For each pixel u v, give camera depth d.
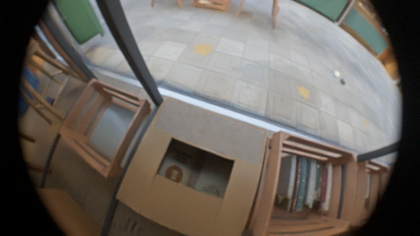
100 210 0.336
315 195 0.324
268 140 0.377
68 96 0.571
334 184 0.326
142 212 0.228
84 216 0.276
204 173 0.437
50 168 0.345
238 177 0.287
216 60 0.761
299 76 0.766
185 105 0.370
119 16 0.147
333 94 0.727
